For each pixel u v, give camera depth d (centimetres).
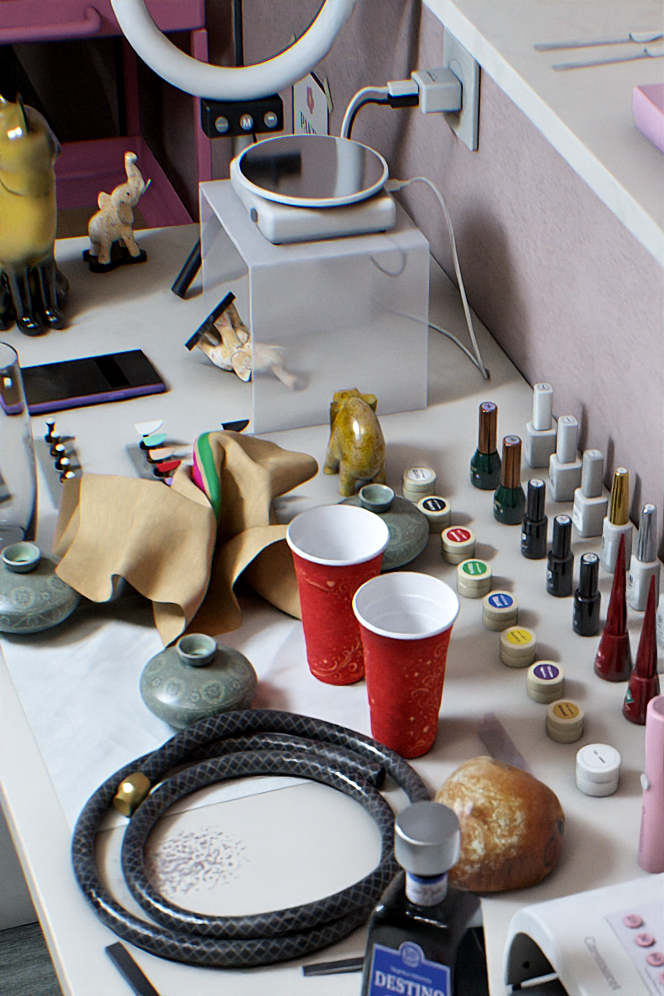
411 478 200.9
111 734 172.3
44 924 157.7
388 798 169.4
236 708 171.5
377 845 165.1
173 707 170.1
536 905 147.9
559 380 213.2
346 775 168.5
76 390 209.2
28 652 179.3
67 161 332.2
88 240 235.2
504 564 195.1
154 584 179.5
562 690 180.5
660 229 140.2
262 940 153.9
